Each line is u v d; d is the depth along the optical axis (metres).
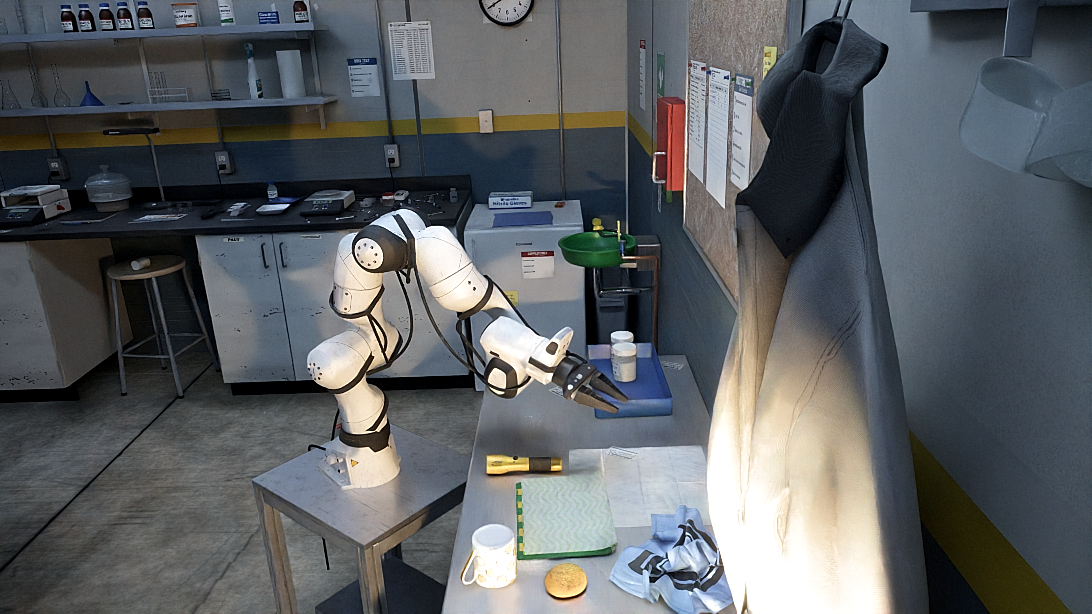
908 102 0.813
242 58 4.012
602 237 3.065
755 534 0.806
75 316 4.011
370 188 4.215
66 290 3.945
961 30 0.703
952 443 0.745
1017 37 0.561
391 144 4.118
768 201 0.702
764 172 0.697
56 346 3.854
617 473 1.760
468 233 3.560
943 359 0.757
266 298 3.738
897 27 0.833
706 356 2.034
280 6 3.926
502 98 4.068
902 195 0.835
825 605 0.772
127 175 4.222
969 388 0.710
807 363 0.730
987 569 0.690
